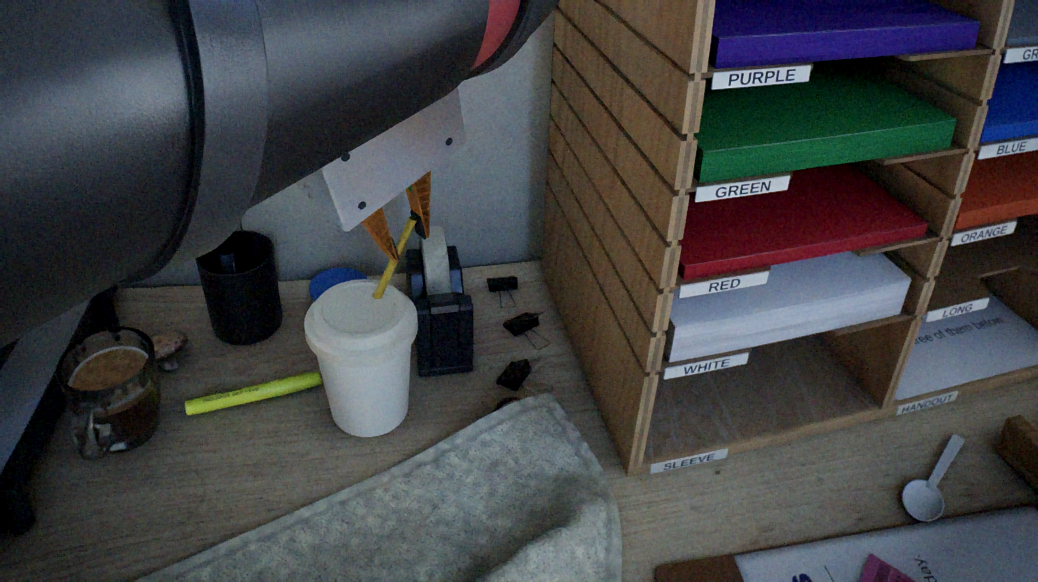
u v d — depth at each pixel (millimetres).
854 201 539
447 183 785
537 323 701
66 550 442
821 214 522
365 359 513
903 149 474
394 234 793
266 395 585
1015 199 524
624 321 526
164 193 121
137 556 440
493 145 781
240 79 130
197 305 710
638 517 483
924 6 490
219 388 599
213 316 651
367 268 800
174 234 131
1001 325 651
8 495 438
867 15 465
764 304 502
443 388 615
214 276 627
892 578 426
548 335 689
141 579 421
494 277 775
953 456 517
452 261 698
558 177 713
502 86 761
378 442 551
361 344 517
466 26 202
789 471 518
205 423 558
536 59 759
